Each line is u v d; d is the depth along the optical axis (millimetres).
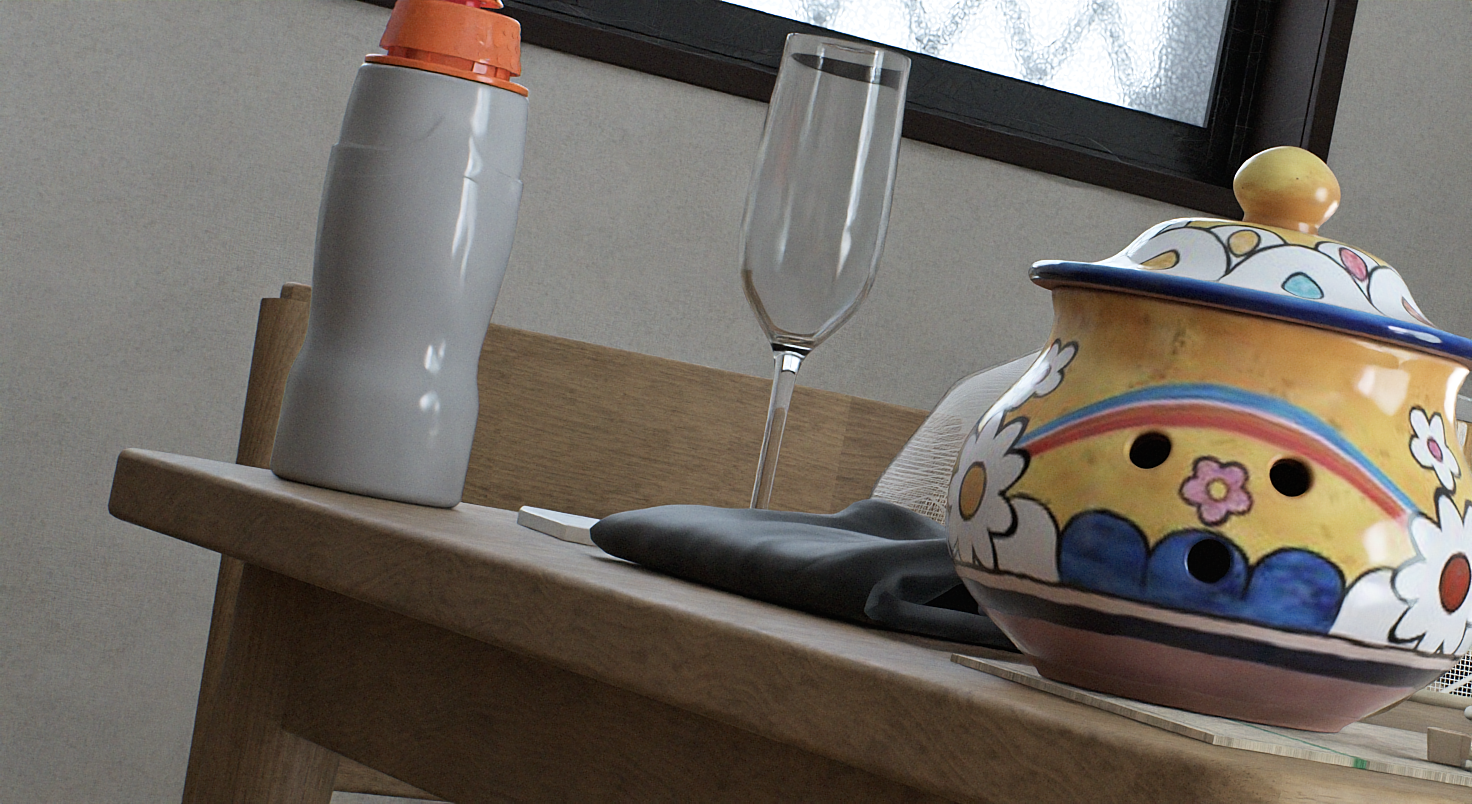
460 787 1322
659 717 1207
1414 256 3037
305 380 1462
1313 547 963
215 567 2522
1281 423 973
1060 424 983
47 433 2455
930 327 2800
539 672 1286
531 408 1849
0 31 2418
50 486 2459
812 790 1118
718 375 1906
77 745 2483
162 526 1439
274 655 1468
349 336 1459
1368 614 972
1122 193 2881
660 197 2673
